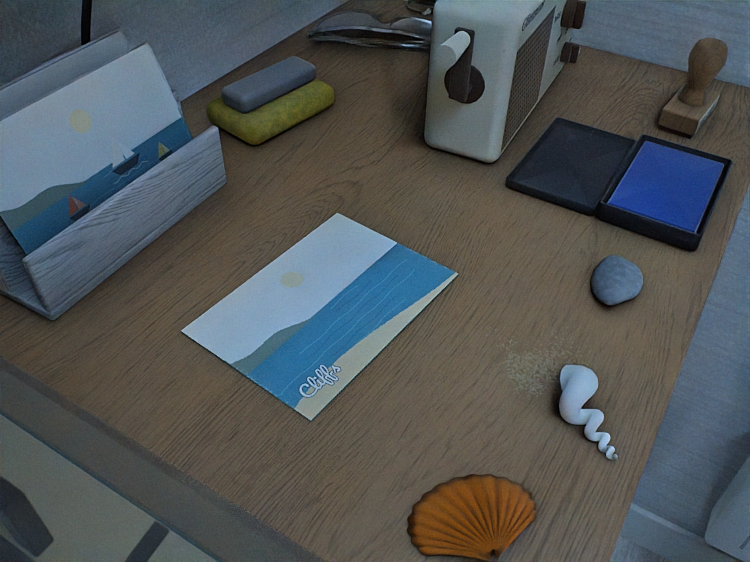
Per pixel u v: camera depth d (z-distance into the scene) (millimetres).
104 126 449
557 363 408
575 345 419
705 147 582
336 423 375
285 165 553
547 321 433
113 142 455
